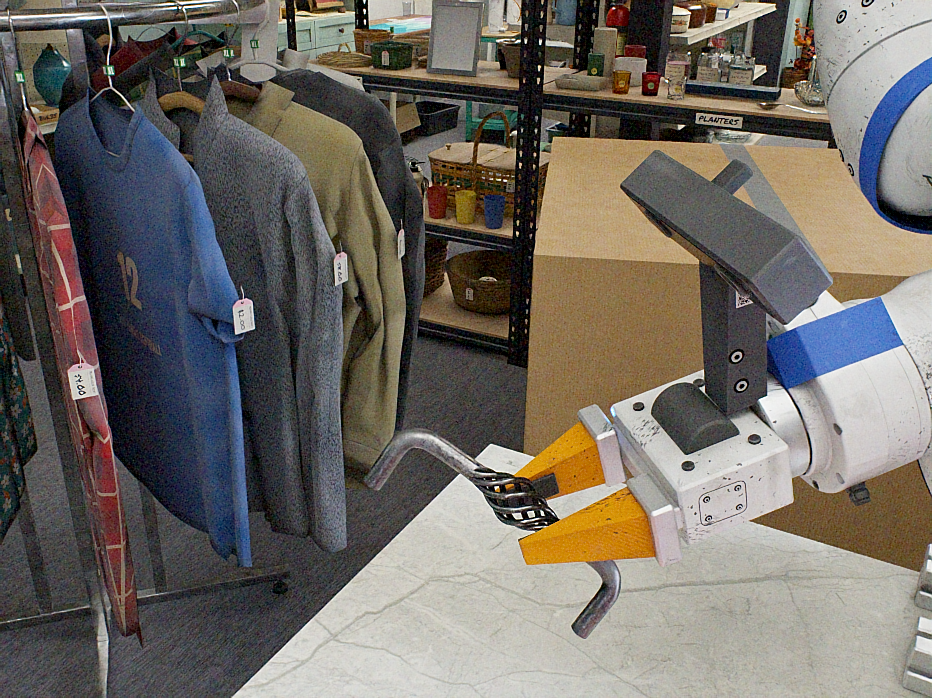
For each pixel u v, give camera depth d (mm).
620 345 1573
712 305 426
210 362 1250
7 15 1119
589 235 1619
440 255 3499
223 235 1350
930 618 761
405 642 726
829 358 433
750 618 757
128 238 1296
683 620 754
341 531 1488
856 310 438
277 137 1409
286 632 1999
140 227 1253
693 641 732
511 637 733
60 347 1381
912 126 485
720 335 426
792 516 1674
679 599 777
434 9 2998
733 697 680
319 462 1414
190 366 1258
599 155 2167
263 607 2070
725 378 434
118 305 1417
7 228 1797
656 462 439
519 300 3100
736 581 800
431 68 3034
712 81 2882
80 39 1523
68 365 1100
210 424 1278
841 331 436
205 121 1295
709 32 4431
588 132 3243
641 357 1577
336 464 1433
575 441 476
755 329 421
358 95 1509
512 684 688
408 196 1567
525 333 3218
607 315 1553
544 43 2727
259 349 1415
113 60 1772
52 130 3659
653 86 2702
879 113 508
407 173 1553
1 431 1532
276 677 690
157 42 1916
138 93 1679
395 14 6603
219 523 1346
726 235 373
